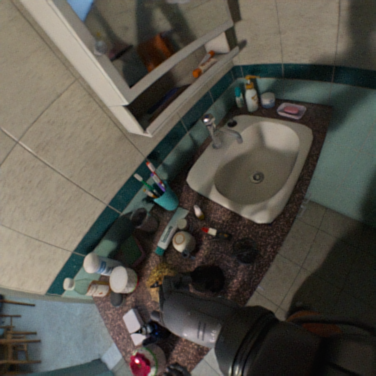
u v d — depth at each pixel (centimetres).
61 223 39.4
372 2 17.2
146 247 54.0
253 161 67.8
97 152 40.6
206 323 11.9
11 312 194.9
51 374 63.9
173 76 47.3
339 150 61.0
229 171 65.2
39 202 33.5
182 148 62.9
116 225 53.8
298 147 48.1
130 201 54.6
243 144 65.6
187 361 30.1
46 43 22.2
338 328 46.6
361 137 48.3
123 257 55.9
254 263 37.2
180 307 13.8
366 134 45.7
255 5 38.0
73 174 37.9
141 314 41.6
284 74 53.6
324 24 30.2
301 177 42.6
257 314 9.9
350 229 81.9
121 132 43.4
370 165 52.6
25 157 28.2
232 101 74.5
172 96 42.4
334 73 39.7
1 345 100.7
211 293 35.1
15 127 24.7
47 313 156.8
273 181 58.9
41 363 117.1
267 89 64.9
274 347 7.3
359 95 38.4
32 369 115.4
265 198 56.8
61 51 24.8
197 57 50.3
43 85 25.6
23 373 103.4
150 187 52.0
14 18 15.8
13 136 25.0
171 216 56.4
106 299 49.0
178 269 45.0
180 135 59.6
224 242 43.6
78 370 78.0
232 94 72.5
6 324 184.2
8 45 17.5
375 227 72.2
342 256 77.3
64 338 127.1
